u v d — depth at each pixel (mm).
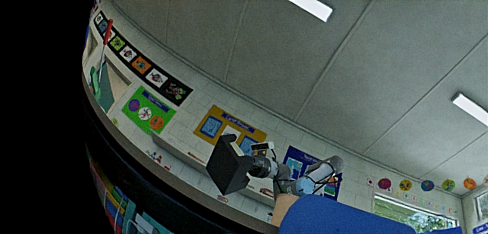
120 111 1696
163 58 2551
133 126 1779
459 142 3542
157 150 1892
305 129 3468
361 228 451
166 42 2607
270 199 2313
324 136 3583
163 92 2317
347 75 2873
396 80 2888
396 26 2464
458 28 2438
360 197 3289
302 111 3280
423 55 2662
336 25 2480
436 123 3306
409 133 3451
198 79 2806
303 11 2386
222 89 2989
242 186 582
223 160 520
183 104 2451
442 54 2641
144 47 2372
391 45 2604
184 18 2396
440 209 4047
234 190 556
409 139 3532
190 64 2809
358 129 3445
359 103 3138
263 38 2590
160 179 298
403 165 3950
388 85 2939
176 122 2257
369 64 2766
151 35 2521
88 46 1960
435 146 3614
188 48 2676
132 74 2050
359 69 2814
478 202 4279
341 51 2674
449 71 2775
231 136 555
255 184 2500
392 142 3590
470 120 3249
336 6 2349
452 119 3248
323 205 436
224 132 2640
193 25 2464
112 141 263
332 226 423
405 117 3246
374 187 3560
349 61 2751
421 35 2514
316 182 774
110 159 356
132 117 1815
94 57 1451
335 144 3633
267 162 728
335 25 2480
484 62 2672
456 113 3177
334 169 893
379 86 2954
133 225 366
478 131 3382
